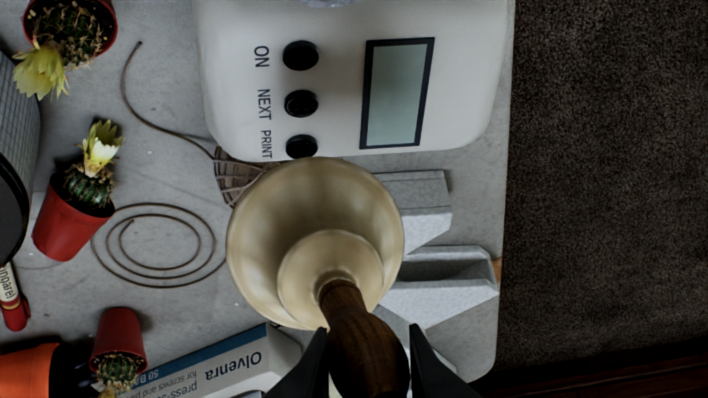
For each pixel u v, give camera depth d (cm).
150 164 69.4
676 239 228.4
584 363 276.1
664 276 243.0
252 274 40.1
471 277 83.9
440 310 83.2
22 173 56.2
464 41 47.3
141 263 79.8
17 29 57.1
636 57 173.1
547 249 225.5
